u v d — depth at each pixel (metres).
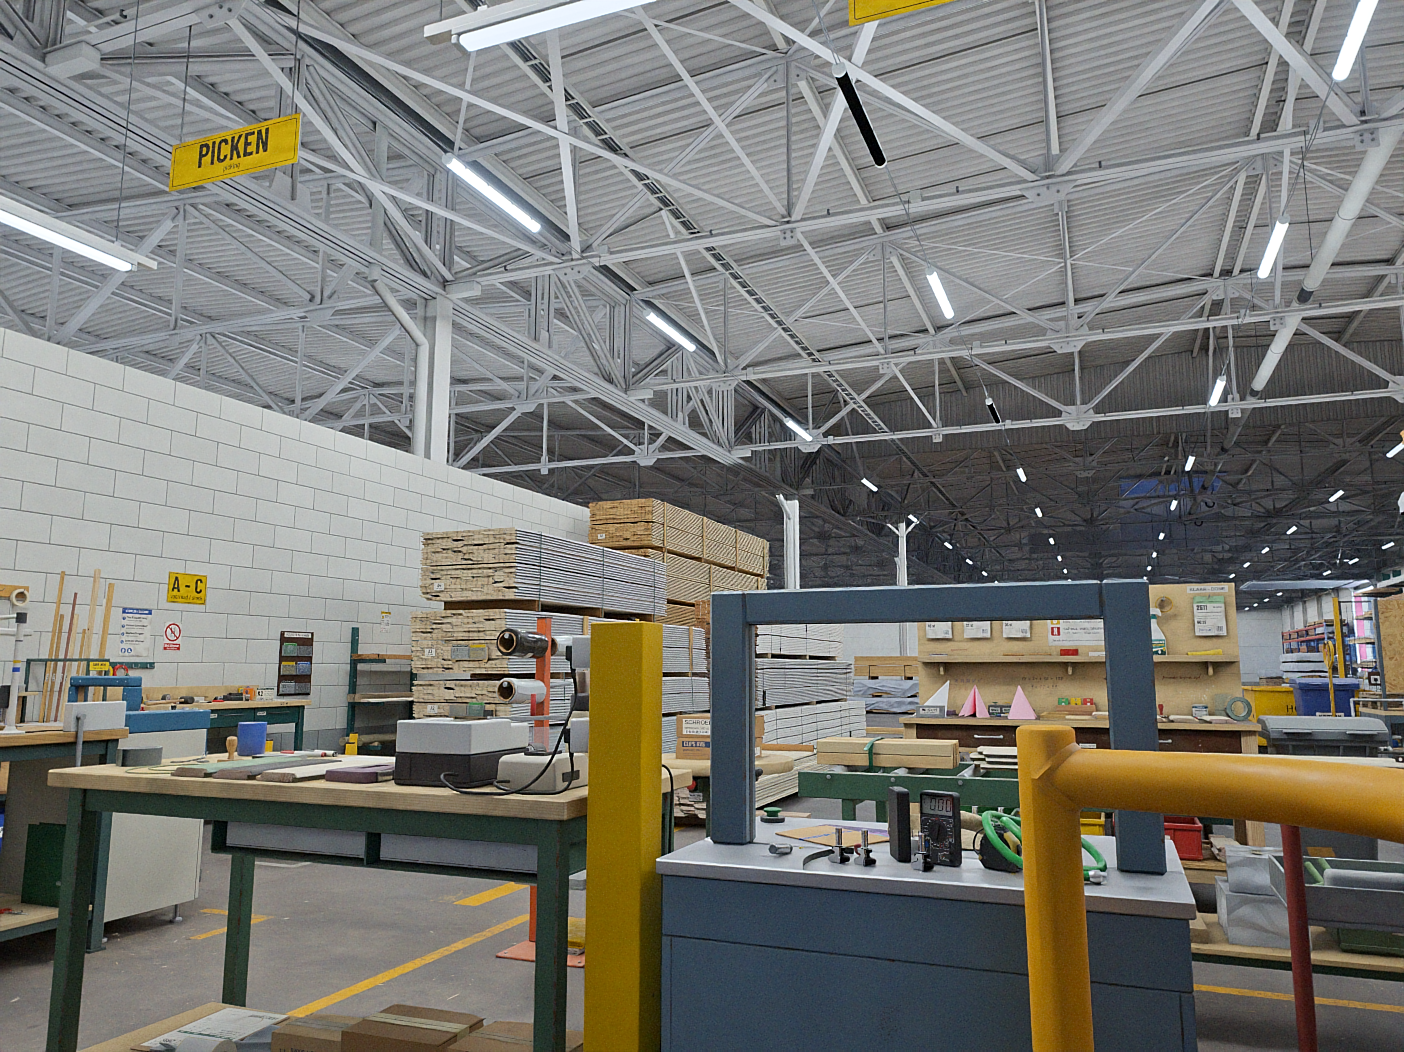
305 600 8.979
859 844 1.896
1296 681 11.116
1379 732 4.579
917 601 1.957
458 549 8.299
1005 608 1.892
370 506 9.845
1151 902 1.558
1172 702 5.382
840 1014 1.723
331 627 9.262
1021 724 5.065
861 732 16.336
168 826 4.517
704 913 1.839
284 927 4.477
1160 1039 1.537
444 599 8.282
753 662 2.126
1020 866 1.702
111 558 7.245
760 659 12.067
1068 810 1.366
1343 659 11.548
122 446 7.375
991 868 1.783
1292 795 1.173
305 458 9.072
